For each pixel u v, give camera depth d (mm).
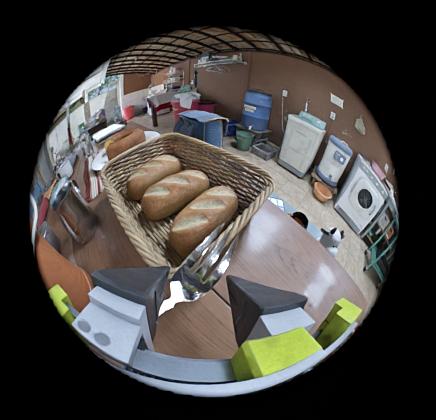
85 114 2502
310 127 1118
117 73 1989
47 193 267
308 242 224
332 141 1073
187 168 327
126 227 131
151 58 1651
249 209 155
